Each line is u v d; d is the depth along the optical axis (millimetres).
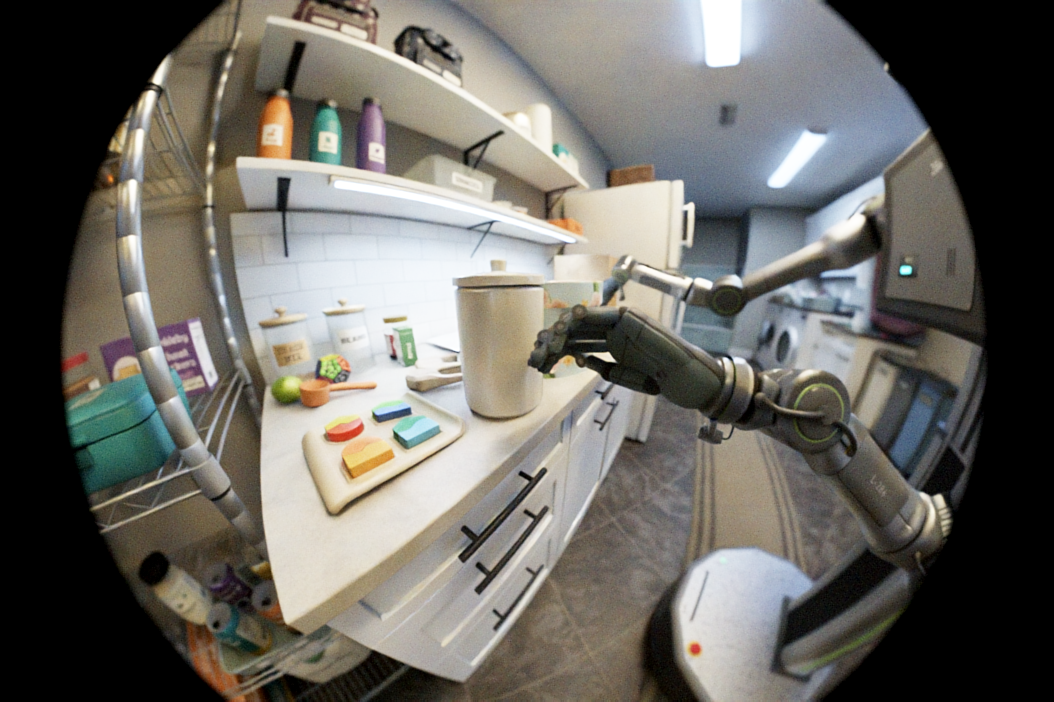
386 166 561
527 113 820
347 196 422
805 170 1251
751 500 903
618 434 1236
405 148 587
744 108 886
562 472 521
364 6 208
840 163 906
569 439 511
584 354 292
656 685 318
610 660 426
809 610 212
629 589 650
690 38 539
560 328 215
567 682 376
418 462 252
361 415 319
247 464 393
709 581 463
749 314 2877
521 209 832
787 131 910
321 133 302
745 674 189
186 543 218
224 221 296
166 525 186
